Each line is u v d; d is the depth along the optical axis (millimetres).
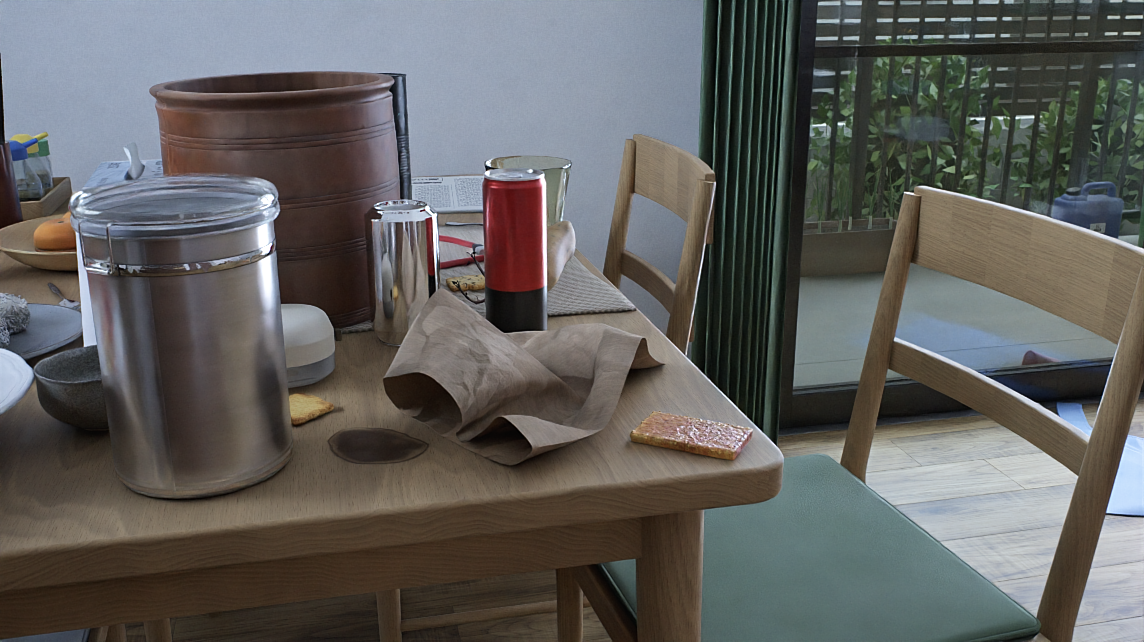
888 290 1324
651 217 2211
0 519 674
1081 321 1080
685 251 1409
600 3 2058
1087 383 2702
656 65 2119
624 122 2138
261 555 674
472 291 1152
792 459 1372
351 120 969
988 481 2286
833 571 1101
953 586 1081
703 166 1437
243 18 1918
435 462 752
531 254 962
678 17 2101
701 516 804
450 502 696
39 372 798
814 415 2542
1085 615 1807
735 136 2024
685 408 844
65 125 1902
